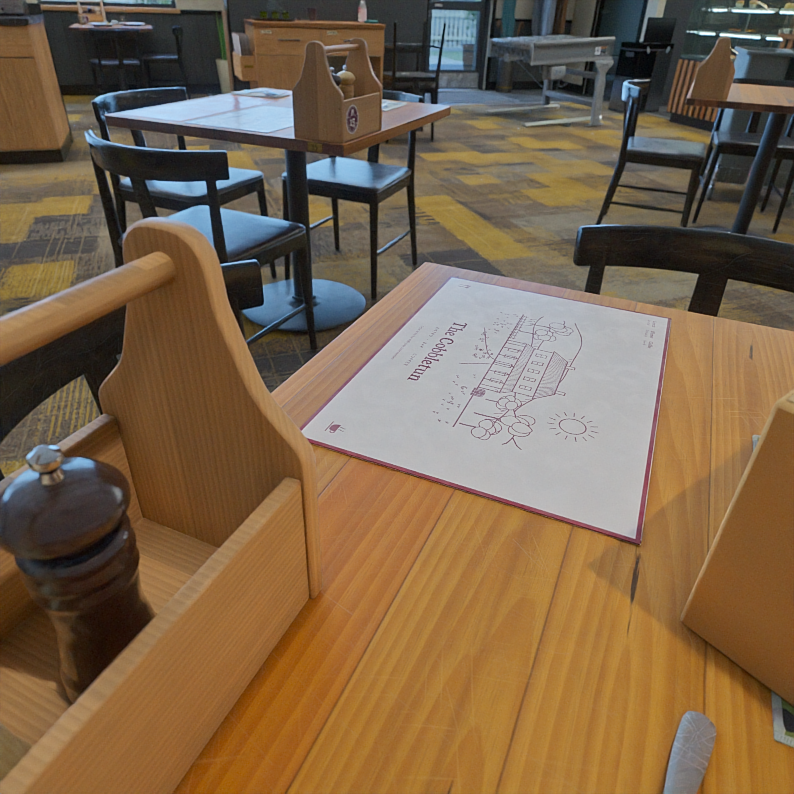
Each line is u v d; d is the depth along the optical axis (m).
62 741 0.218
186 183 2.287
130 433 0.388
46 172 4.179
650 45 6.952
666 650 0.371
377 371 0.636
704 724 0.330
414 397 0.596
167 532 0.422
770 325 2.473
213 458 0.365
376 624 0.381
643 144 3.212
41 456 0.248
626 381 0.634
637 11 7.611
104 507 0.258
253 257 1.745
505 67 8.455
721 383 0.640
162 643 0.257
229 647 0.312
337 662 0.358
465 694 0.344
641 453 0.532
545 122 6.303
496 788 0.303
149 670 0.253
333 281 2.672
